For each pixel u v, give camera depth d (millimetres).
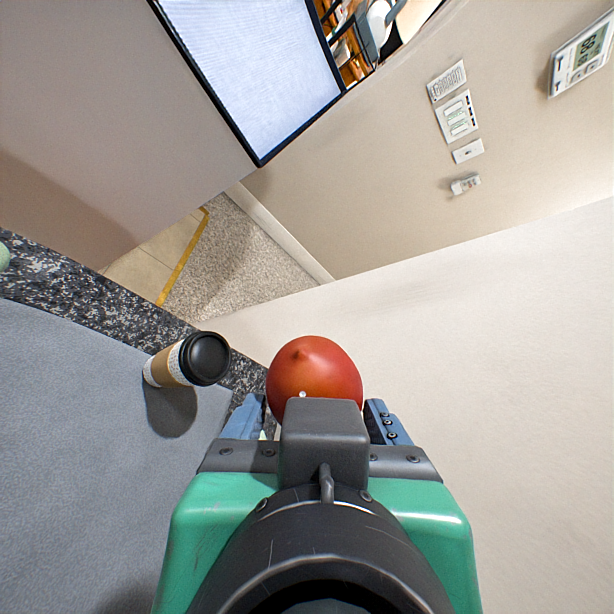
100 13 484
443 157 1471
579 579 320
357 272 2252
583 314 406
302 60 789
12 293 340
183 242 1549
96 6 482
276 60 691
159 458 400
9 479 320
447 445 410
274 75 672
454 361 464
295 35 786
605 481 333
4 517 320
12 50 567
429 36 1177
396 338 545
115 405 376
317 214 1874
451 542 84
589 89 1253
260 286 1899
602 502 329
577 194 1538
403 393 483
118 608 364
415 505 87
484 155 1437
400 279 615
